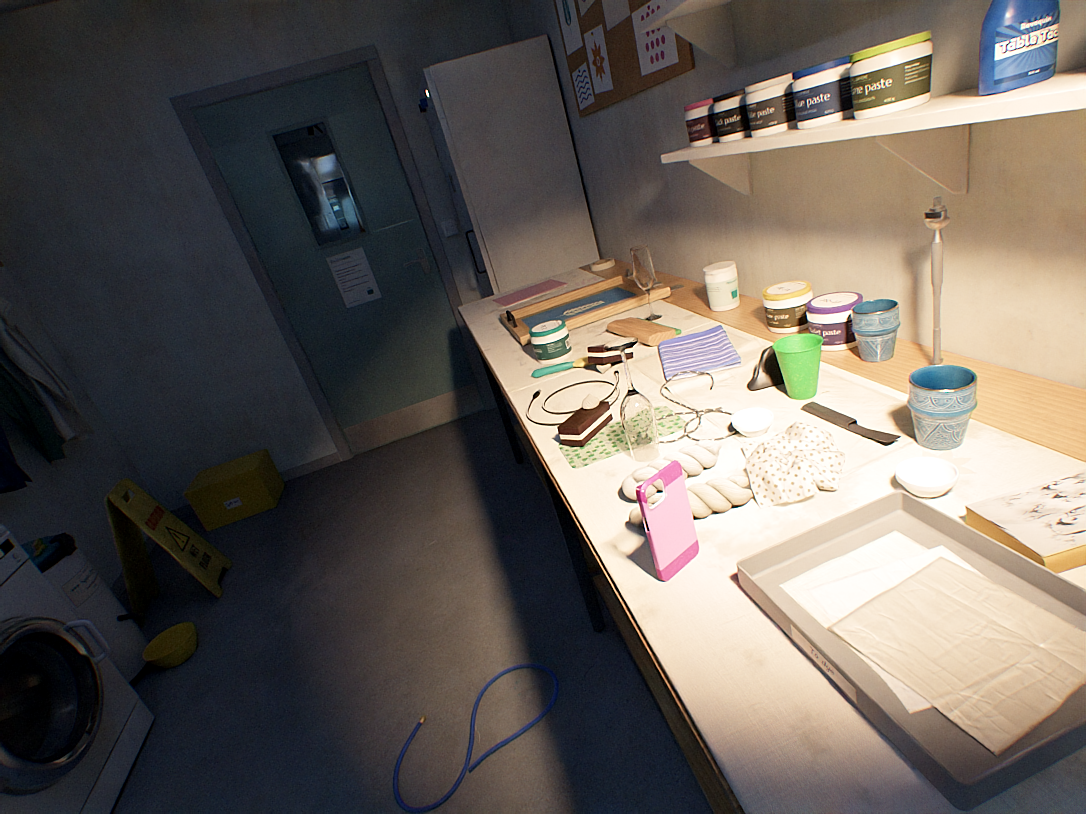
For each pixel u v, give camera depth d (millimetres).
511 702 1700
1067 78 689
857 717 528
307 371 3458
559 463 1104
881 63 855
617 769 1437
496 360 1802
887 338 1096
